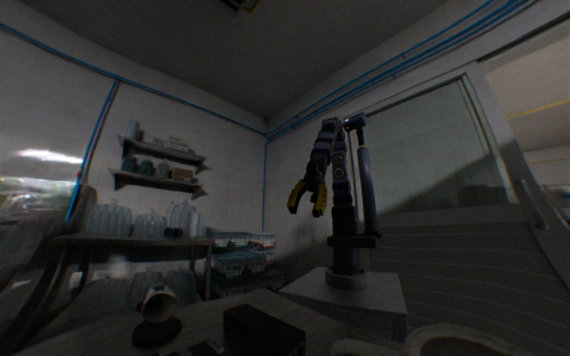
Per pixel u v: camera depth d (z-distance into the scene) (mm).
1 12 1165
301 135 2309
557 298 637
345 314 418
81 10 1213
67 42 1316
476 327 757
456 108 1015
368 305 408
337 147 687
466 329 92
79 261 1147
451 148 1044
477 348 90
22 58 1153
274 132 2841
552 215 659
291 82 2209
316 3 1260
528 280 677
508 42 838
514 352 81
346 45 1648
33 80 1156
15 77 1115
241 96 2471
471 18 1018
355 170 1562
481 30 969
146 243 1054
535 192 696
